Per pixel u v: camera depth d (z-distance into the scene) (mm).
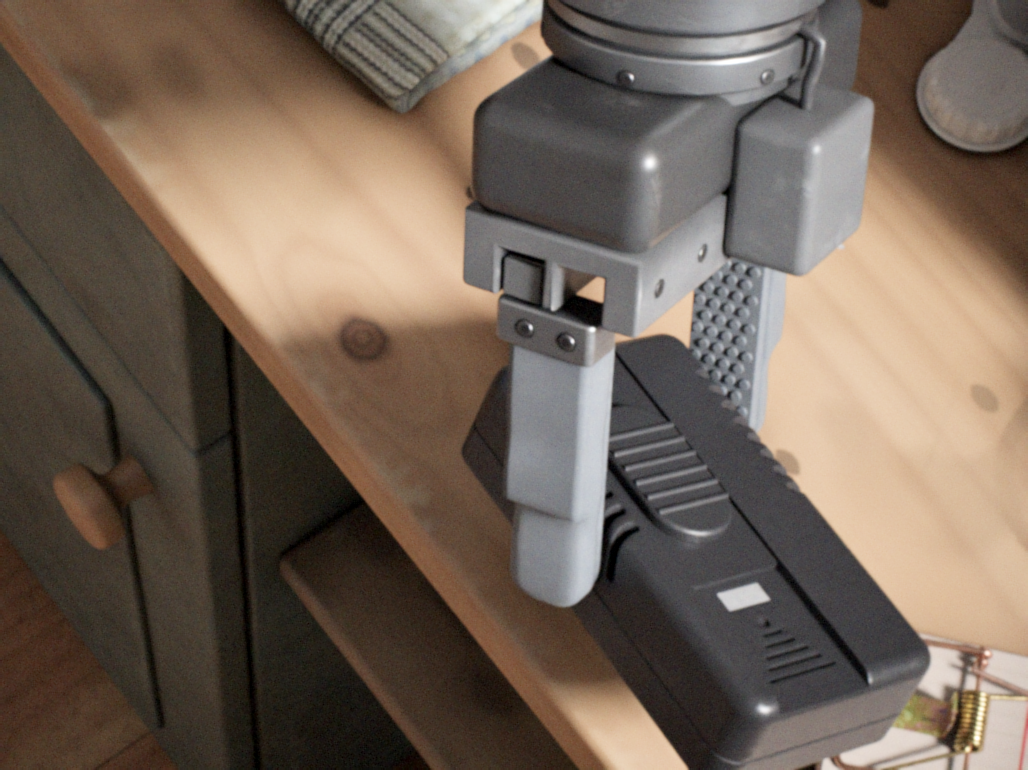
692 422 742
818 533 726
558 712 779
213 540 1083
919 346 823
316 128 849
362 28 841
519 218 661
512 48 861
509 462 694
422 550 803
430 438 808
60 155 914
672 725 699
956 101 841
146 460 1081
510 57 860
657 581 698
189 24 863
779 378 818
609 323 658
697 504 716
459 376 816
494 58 860
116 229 907
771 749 691
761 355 761
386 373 816
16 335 1140
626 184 638
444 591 808
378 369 817
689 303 827
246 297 825
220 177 841
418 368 817
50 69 857
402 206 838
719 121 657
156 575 1205
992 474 807
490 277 671
